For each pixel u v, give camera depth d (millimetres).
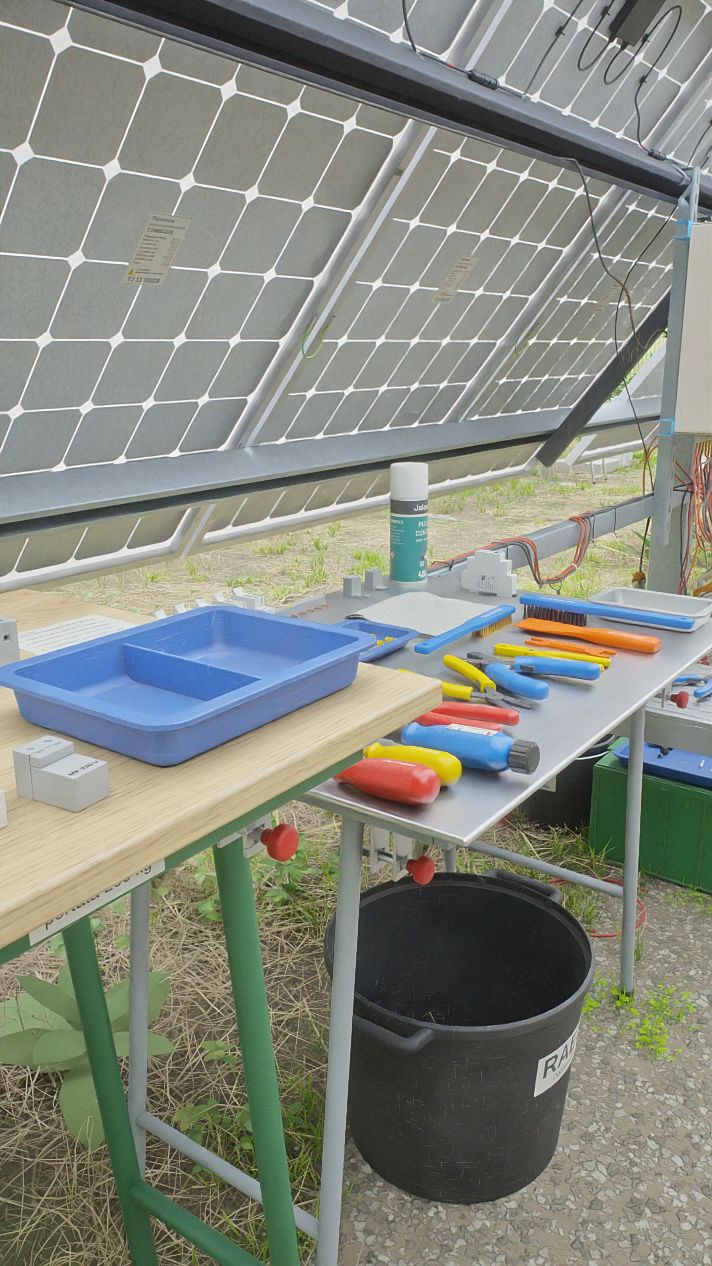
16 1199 1300
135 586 4633
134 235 1625
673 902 1983
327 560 5063
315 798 886
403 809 848
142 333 1829
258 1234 1247
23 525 1866
